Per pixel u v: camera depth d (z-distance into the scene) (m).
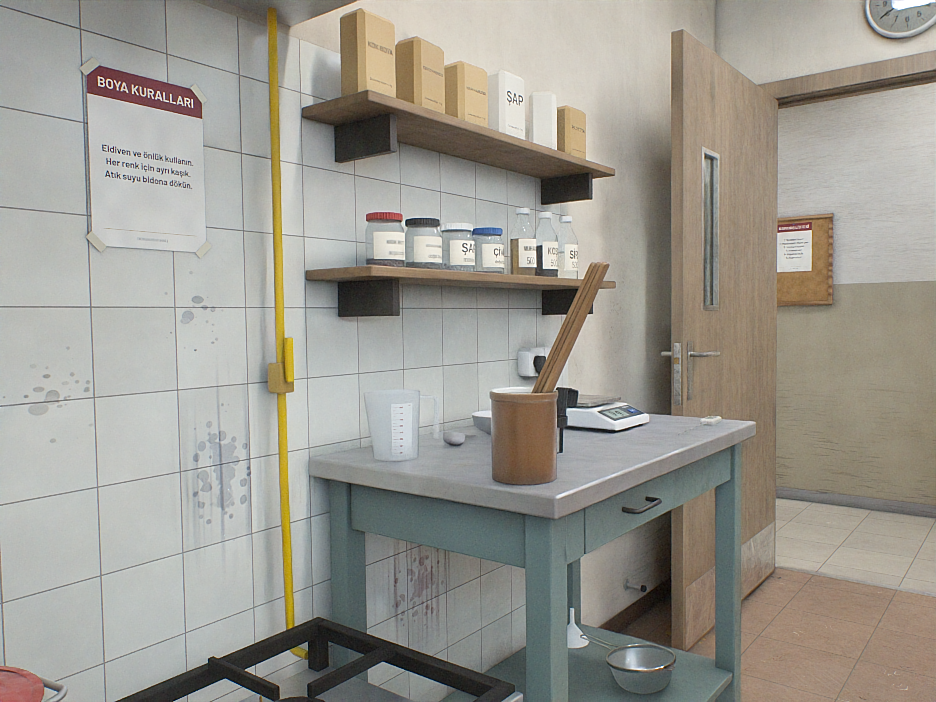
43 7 1.174
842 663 2.523
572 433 1.894
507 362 2.194
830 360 4.589
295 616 1.591
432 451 1.664
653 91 2.955
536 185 2.299
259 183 1.499
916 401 4.321
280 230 1.482
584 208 2.539
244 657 1.343
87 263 1.235
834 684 2.381
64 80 1.201
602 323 2.656
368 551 1.759
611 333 2.712
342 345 1.682
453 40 1.973
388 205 1.790
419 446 1.731
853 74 3.129
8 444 1.146
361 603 1.626
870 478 4.484
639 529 2.929
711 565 2.771
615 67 2.697
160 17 1.327
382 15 1.764
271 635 1.543
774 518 3.398
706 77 2.640
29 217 1.164
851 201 4.478
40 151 1.175
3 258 1.136
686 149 2.510
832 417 4.597
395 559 1.832
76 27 1.214
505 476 1.324
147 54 1.310
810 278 4.626
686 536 2.574
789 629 2.800
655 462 1.539
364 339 1.736
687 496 1.789
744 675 2.448
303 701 1.197
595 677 2.031
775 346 3.360
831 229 4.533
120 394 1.283
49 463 1.194
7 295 1.141
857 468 4.525
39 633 1.187
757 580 3.212
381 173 1.769
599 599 2.677
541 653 1.300
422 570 1.912
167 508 1.355
